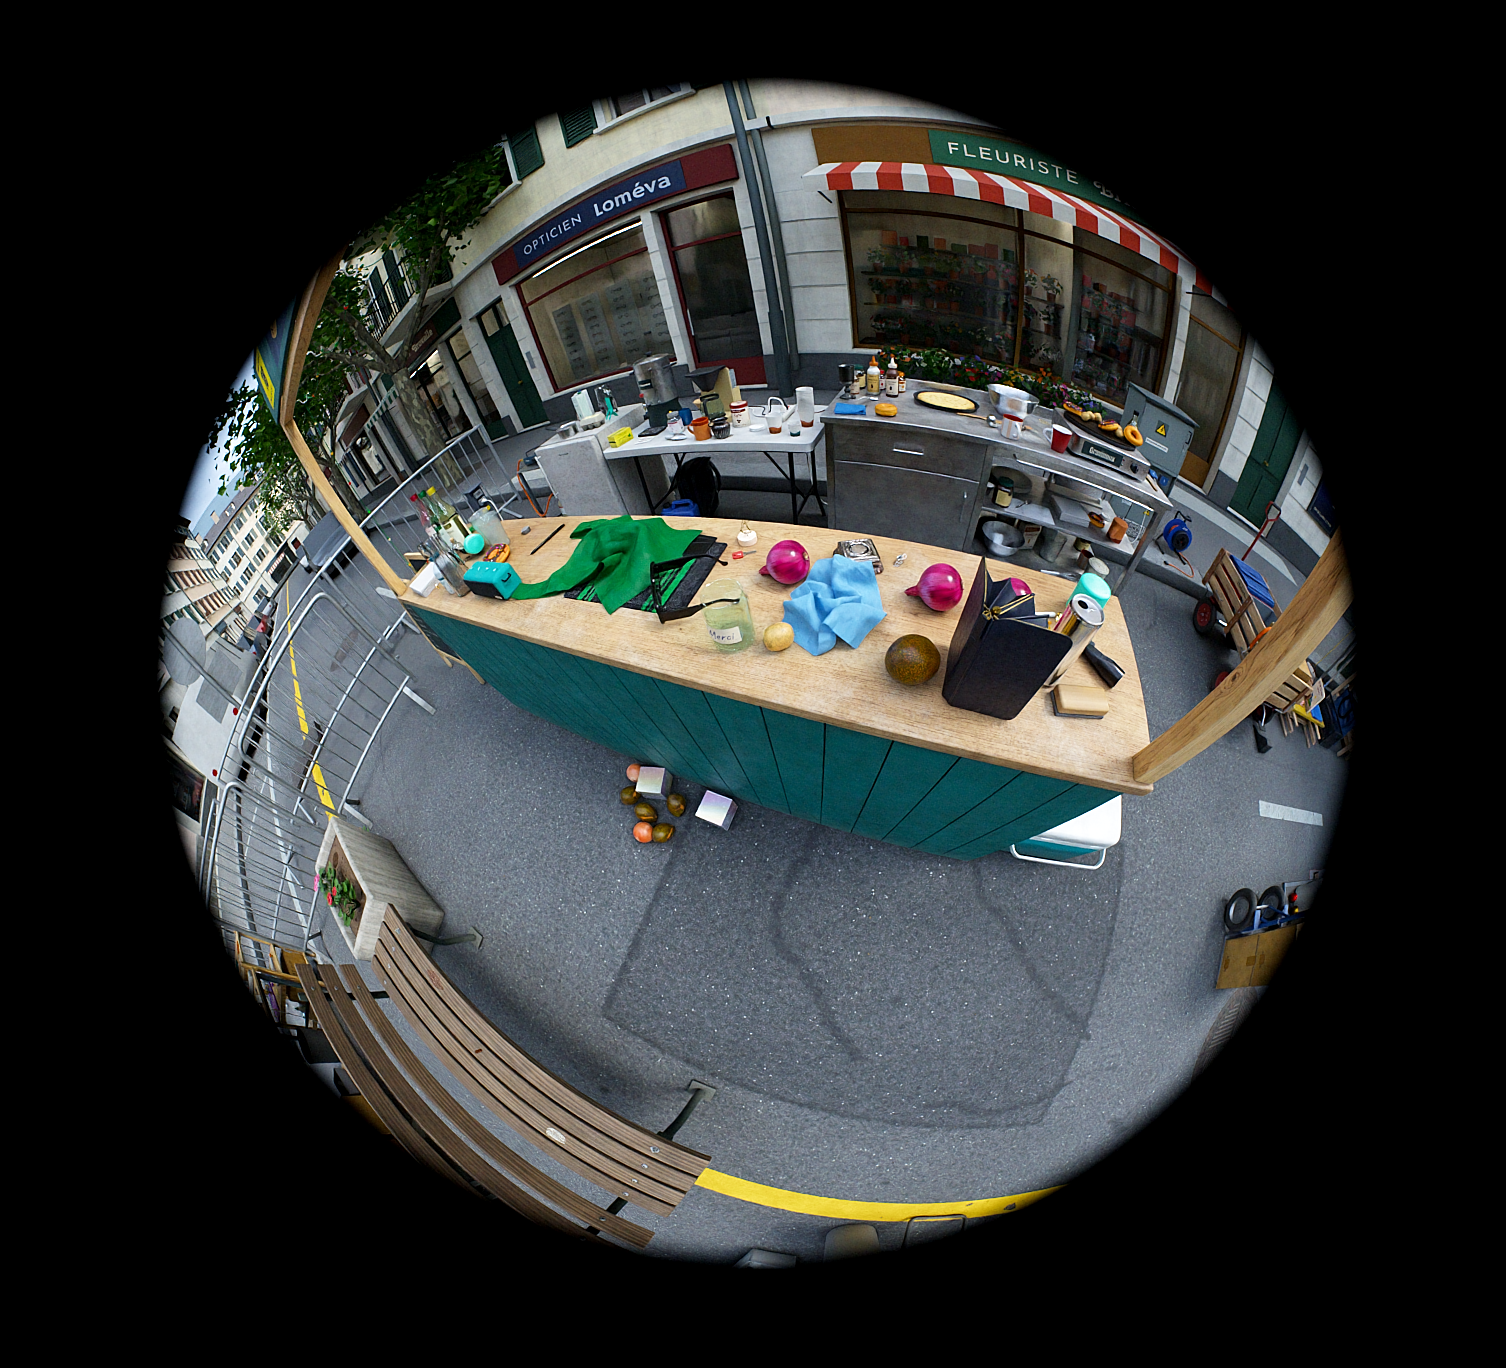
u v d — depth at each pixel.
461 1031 0.560
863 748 0.614
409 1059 0.362
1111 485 0.955
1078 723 0.448
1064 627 0.408
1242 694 0.175
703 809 1.291
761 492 2.617
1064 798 0.504
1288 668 0.106
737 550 0.771
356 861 0.924
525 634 0.738
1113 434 0.925
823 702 0.543
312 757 1.853
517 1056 0.542
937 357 2.704
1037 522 1.302
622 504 2.178
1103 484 0.975
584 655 0.691
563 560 0.875
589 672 0.810
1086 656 0.507
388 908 0.800
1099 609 0.378
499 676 1.324
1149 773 0.345
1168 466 1.205
